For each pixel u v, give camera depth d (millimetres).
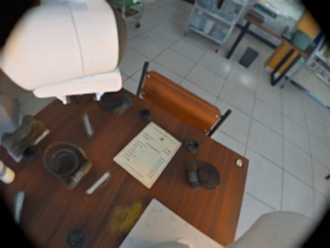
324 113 2868
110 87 395
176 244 370
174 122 664
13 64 124
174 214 449
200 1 2508
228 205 521
